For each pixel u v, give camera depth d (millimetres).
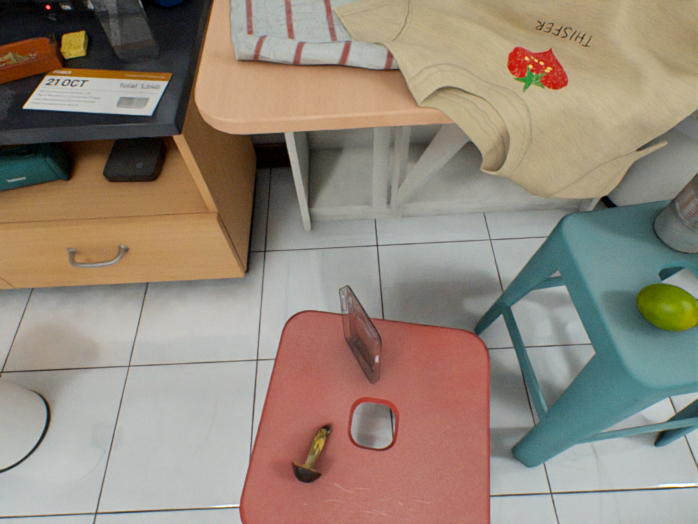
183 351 1071
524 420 961
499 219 1236
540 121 418
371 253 1194
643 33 413
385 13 484
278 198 1303
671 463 908
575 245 658
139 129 688
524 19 442
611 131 417
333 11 498
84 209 920
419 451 523
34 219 911
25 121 692
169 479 927
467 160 1252
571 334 1057
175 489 917
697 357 567
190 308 1129
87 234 925
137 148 972
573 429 718
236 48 467
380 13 485
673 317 547
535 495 888
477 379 562
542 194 493
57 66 750
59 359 1072
